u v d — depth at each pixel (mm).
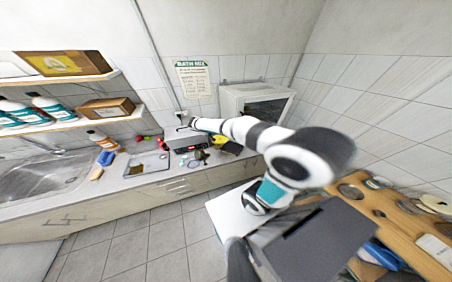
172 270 957
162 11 549
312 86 949
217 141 981
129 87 742
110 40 569
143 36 592
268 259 219
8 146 791
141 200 969
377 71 624
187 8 566
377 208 637
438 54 472
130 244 1088
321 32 781
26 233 799
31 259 906
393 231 557
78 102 721
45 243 1001
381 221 590
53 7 459
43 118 580
